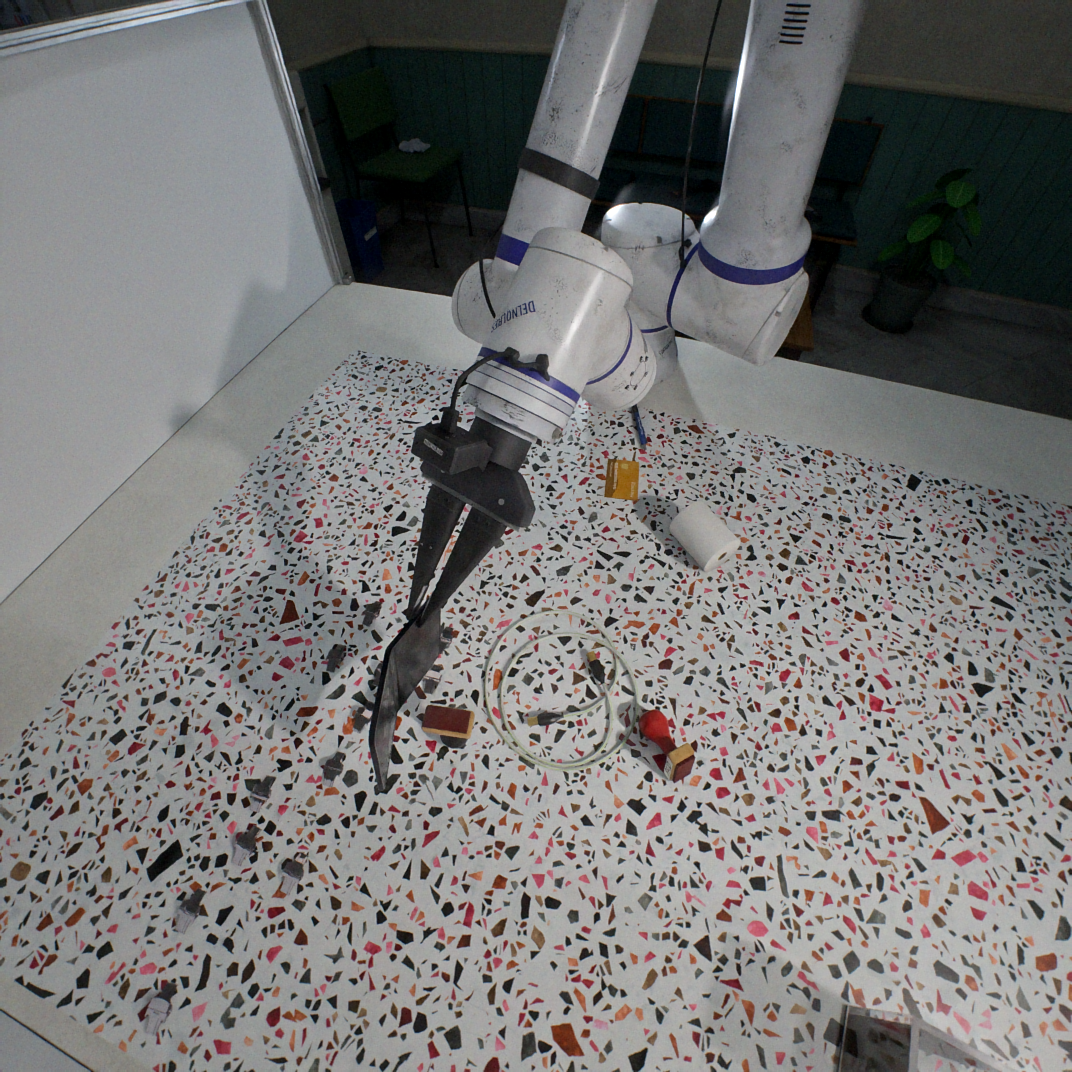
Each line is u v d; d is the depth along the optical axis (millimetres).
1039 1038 422
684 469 866
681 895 500
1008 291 2426
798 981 454
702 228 725
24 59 577
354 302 1206
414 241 3018
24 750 578
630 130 2378
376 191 2935
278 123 964
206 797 553
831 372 1039
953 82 1946
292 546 769
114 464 828
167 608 701
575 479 852
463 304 598
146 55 706
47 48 595
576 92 475
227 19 805
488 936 479
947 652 659
